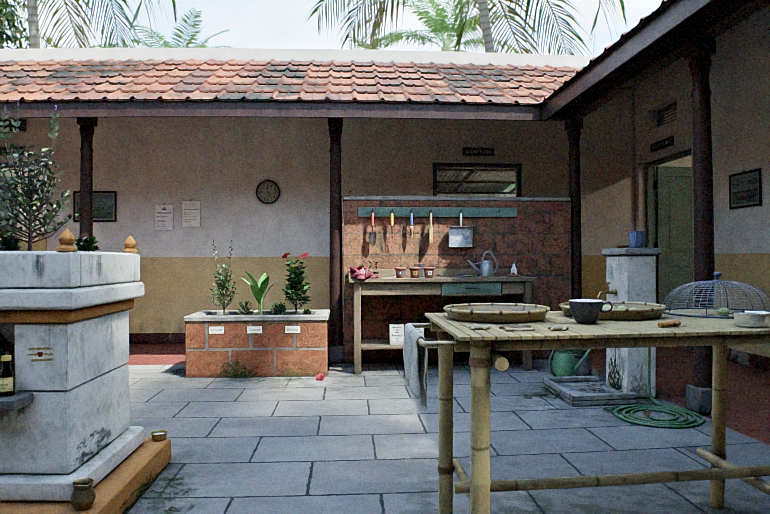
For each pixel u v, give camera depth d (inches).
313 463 104.70
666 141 244.03
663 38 143.78
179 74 224.11
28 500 74.45
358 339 187.67
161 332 257.51
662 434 119.39
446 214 210.21
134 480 86.00
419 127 266.00
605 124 272.30
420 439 118.78
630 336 58.28
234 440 118.04
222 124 259.70
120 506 80.26
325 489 92.59
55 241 254.25
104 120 255.97
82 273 78.30
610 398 144.32
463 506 85.79
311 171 262.47
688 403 138.28
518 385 169.27
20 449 76.07
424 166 266.11
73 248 75.93
